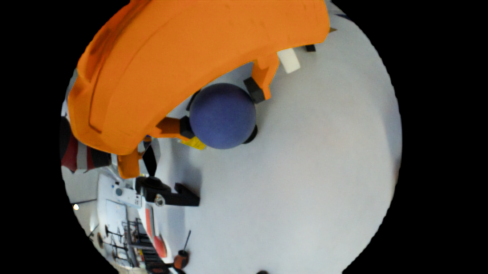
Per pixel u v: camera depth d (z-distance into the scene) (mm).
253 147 112
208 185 138
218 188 125
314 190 60
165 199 103
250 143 117
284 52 83
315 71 82
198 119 75
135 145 71
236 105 72
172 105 54
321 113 72
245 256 66
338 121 59
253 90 75
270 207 78
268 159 97
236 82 179
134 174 238
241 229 85
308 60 90
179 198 117
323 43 72
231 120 72
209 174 144
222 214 107
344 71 53
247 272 52
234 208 100
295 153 81
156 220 258
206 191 137
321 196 54
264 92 76
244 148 120
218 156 144
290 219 62
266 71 59
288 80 106
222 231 97
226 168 127
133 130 56
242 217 90
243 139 87
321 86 75
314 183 62
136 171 242
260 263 53
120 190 503
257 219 80
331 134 62
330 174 55
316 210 52
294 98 96
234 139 81
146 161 163
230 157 129
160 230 217
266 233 69
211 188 132
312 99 81
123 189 542
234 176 116
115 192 464
